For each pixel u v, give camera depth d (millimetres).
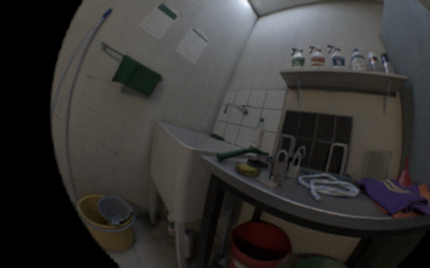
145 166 540
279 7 1207
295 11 1084
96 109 262
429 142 124
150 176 560
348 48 648
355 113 530
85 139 181
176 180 297
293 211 156
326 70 526
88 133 206
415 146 208
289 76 683
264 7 1261
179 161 307
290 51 905
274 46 1022
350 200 165
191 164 319
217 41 966
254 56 1110
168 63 649
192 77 832
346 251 240
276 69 913
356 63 489
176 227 268
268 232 407
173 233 441
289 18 1081
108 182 272
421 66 164
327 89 659
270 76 919
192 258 310
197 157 336
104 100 308
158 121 600
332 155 494
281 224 506
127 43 368
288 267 258
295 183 278
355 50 527
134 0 275
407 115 302
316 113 618
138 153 507
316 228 144
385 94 446
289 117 731
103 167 268
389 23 324
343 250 254
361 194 194
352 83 525
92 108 236
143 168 524
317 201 170
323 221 124
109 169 304
